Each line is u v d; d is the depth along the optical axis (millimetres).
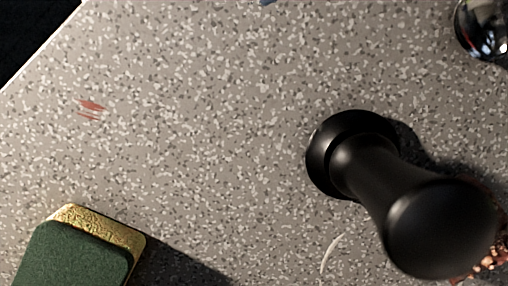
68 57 179
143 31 176
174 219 205
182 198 201
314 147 184
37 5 1000
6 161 193
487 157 198
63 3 1000
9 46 1029
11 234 205
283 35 178
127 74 182
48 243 174
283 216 206
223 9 174
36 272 178
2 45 1027
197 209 203
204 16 175
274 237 209
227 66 182
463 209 94
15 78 181
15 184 197
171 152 194
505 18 178
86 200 200
